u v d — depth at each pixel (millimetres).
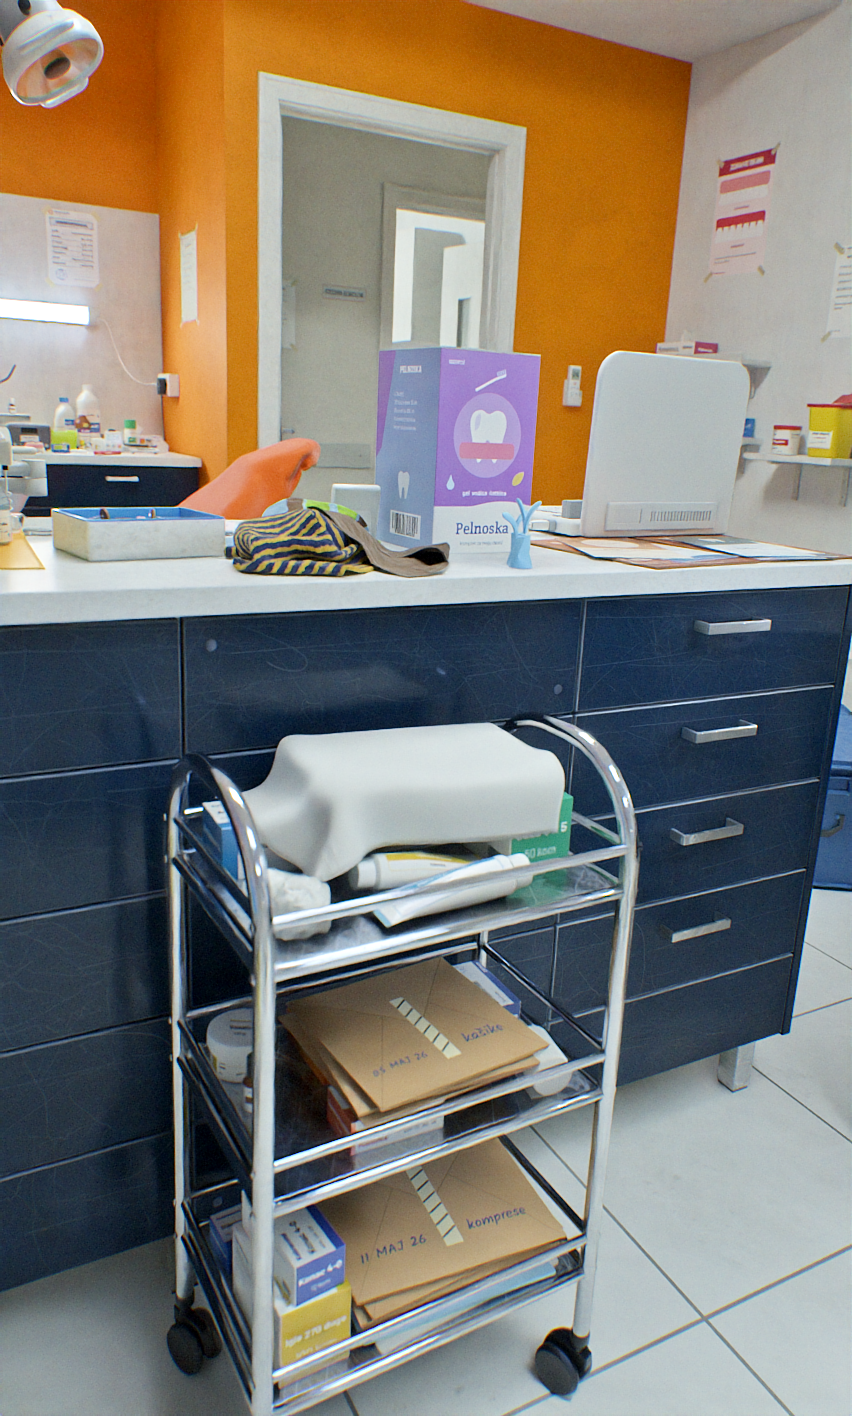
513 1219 1134
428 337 6542
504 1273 1074
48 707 996
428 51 3566
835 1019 1975
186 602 1018
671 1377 1214
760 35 3756
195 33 3497
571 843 1366
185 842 1110
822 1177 1553
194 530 1199
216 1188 1173
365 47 3462
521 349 4034
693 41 3847
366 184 4896
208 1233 1164
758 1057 1843
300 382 4987
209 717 1077
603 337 4200
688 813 1458
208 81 3419
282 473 2704
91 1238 1168
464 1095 989
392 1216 1129
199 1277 1105
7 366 3977
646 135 4058
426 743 1088
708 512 1692
